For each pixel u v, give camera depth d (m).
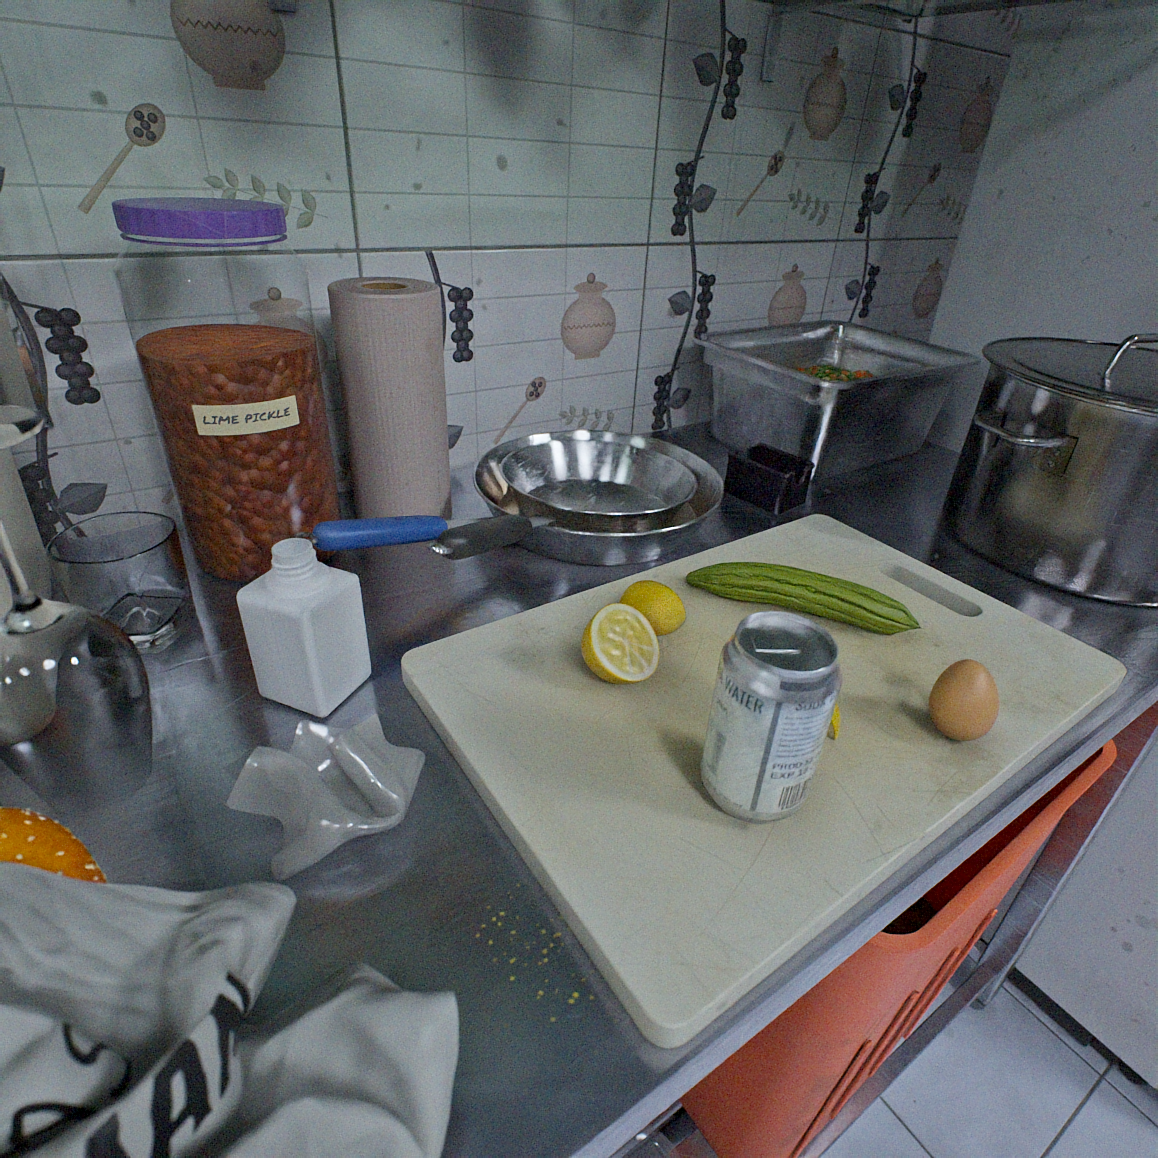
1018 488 0.696
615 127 0.822
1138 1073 1.083
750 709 0.366
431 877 0.393
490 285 0.822
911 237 1.211
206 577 0.641
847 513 0.833
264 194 0.657
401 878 0.392
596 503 0.796
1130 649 0.623
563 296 0.882
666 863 0.386
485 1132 0.293
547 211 0.821
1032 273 0.935
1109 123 0.829
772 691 0.357
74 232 0.594
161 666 0.533
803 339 1.095
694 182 0.916
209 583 0.632
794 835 0.407
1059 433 0.651
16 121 0.546
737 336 1.012
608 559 0.685
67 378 0.636
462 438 0.892
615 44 0.778
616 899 0.366
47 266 0.594
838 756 0.463
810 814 0.420
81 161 0.577
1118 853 1.027
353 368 0.643
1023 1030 1.176
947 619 0.612
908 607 0.625
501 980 0.347
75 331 0.624
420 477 0.703
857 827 0.414
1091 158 0.852
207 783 0.441
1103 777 0.922
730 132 0.913
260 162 0.645
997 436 0.664
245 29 0.597
